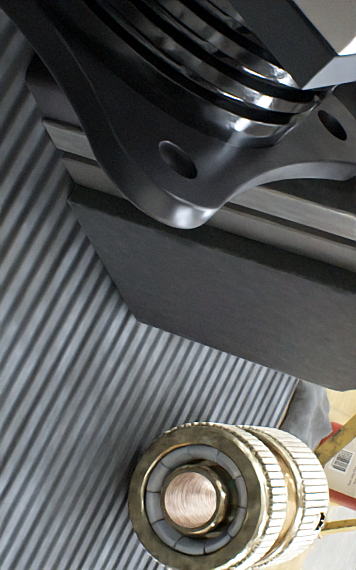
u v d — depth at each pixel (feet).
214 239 0.831
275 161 0.660
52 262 0.874
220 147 0.631
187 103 0.615
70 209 0.873
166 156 0.608
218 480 1.039
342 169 0.720
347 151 0.725
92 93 0.588
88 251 0.910
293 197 0.755
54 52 0.599
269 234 0.807
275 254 0.818
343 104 0.774
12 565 0.950
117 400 1.016
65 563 1.022
